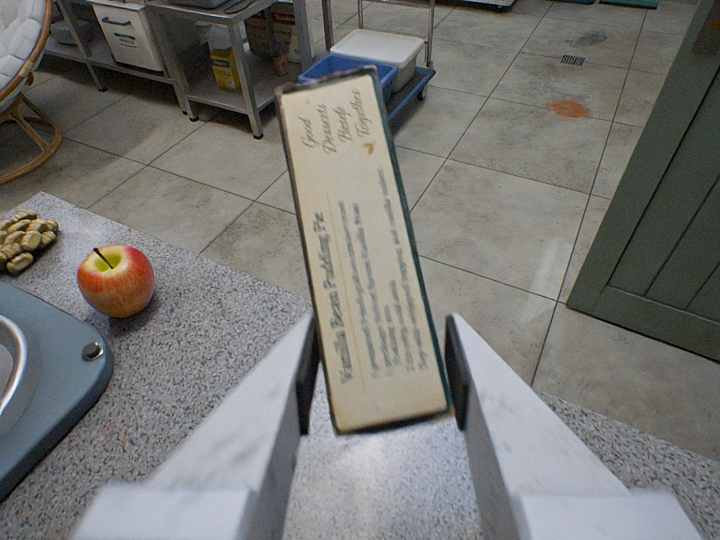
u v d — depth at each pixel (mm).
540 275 1724
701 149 1086
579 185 2074
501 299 1655
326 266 134
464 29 3321
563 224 1906
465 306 1640
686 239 1247
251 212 2033
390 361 126
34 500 391
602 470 84
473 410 111
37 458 409
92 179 2246
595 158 2207
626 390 1402
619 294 1464
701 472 386
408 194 2077
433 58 3016
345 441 415
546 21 3363
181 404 446
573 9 3501
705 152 1086
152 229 1981
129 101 2773
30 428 411
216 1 2048
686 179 1146
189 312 521
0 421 403
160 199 2120
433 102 2628
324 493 386
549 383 1427
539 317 1596
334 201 139
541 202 2005
